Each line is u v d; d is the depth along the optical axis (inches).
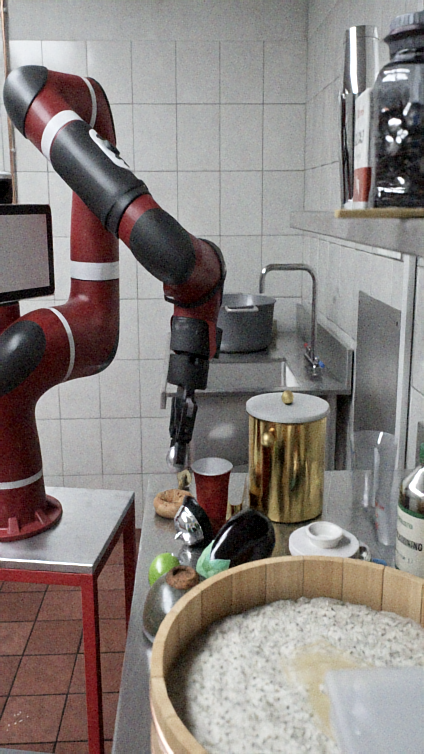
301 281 124.48
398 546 42.00
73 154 43.47
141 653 36.13
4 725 83.02
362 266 81.60
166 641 30.03
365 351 79.71
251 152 119.58
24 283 52.20
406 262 62.71
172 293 45.81
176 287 43.47
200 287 44.74
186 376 45.77
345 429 91.40
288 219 122.16
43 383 50.18
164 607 36.38
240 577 35.43
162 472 130.79
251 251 123.05
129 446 129.50
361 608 35.53
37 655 95.92
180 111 117.77
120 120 117.67
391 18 69.08
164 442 129.61
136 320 124.72
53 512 55.05
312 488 50.51
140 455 129.94
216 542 41.49
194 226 121.75
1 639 99.46
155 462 130.33
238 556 40.83
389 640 32.97
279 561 36.25
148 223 41.51
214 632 33.78
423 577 40.78
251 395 86.31
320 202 106.58
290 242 122.99
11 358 48.27
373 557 45.73
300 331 120.96
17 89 45.64
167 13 114.53
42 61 115.34
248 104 117.97
